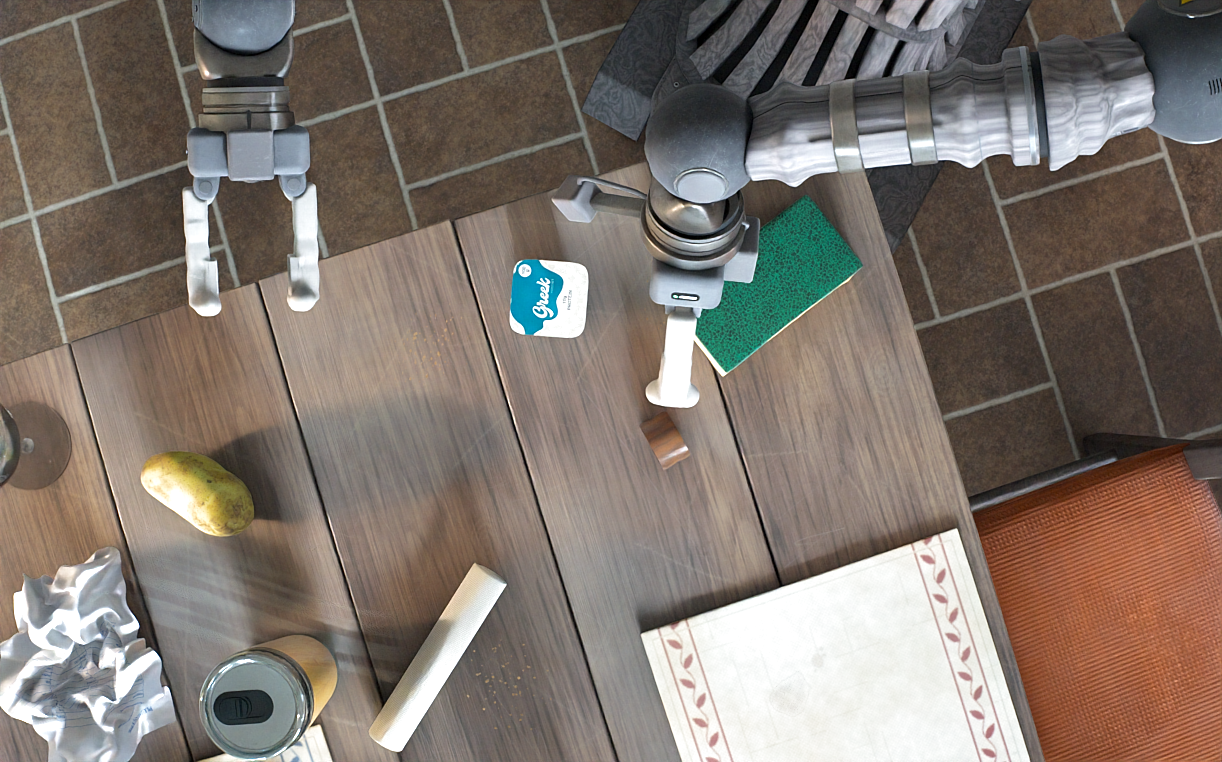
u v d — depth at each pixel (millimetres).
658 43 1882
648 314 1239
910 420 1236
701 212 873
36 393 1235
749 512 1233
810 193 1244
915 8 1455
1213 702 1512
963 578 1226
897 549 1227
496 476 1233
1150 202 2009
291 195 1039
